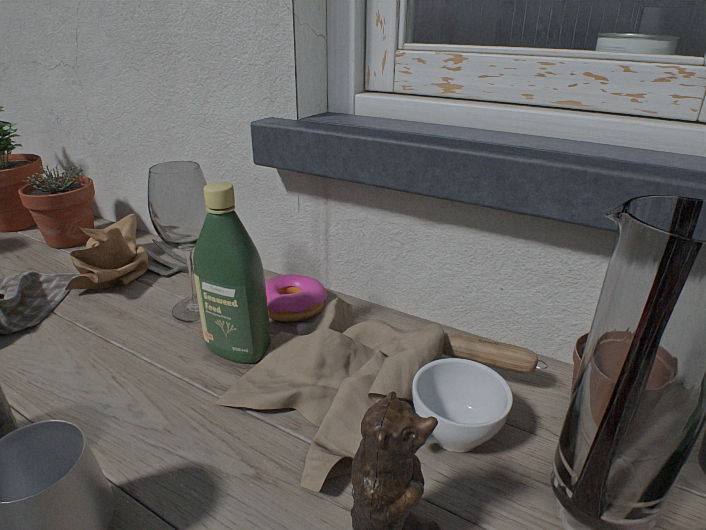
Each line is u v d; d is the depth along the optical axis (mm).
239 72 701
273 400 515
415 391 473
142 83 819
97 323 680
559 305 589
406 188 584
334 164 625
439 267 654
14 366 591
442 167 549
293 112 686
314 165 643
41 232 896
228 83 721
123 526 403
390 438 305
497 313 636
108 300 738
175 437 494
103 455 470
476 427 432
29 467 382
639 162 488
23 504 312
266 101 698
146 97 826
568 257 557
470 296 646
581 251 546
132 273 792
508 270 607
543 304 598
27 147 1113
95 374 581
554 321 599
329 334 571
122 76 841
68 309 713
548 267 576
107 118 907
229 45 690
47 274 808
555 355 616
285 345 609
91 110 924
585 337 518
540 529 403
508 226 581
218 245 535
